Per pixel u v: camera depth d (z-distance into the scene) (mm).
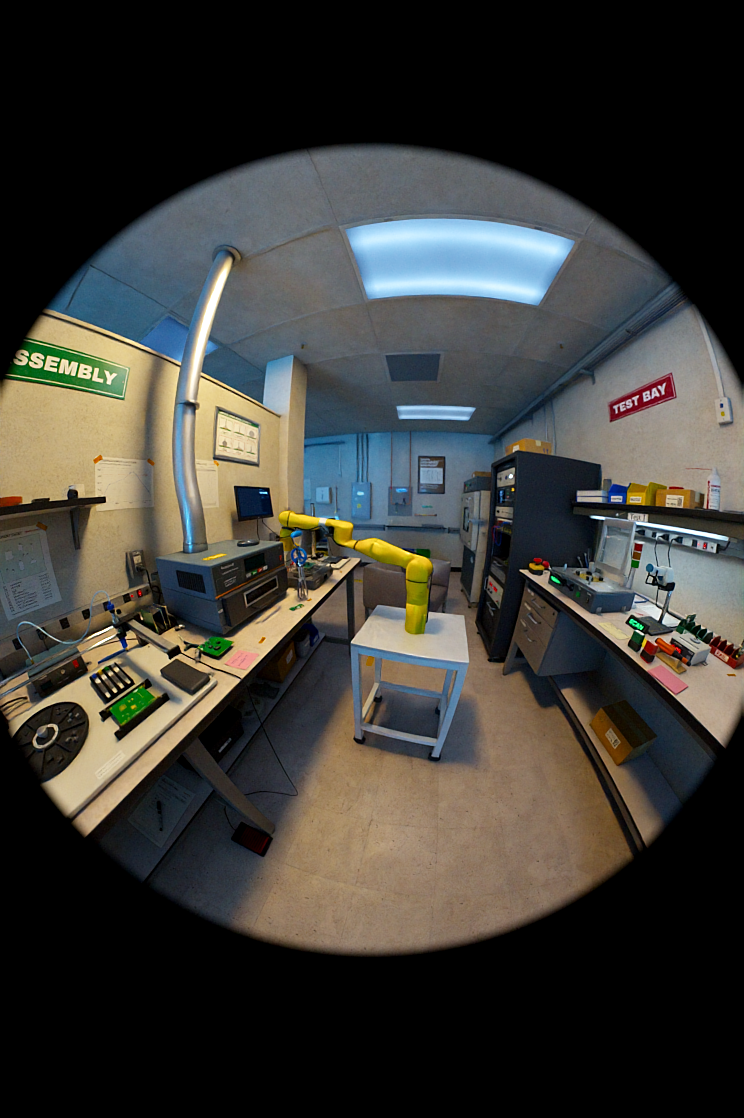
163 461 763
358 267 681
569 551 1325
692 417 335
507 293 713
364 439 4120
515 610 1504
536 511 1334
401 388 2257
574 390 1263
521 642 1283
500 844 382
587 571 899
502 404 2315
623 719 538
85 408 343
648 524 601
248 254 478
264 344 1307
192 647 541
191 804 400
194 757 302
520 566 1435
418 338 1341
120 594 544
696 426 328
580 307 584
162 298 528
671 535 550
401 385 2184
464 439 3743
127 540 630
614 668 891
